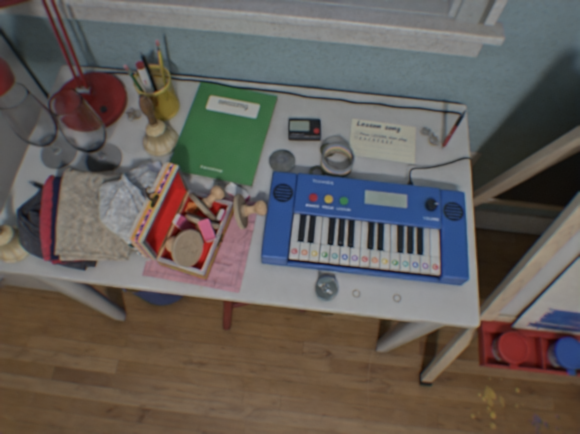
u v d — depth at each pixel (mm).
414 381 1470
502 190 1073
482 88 1059
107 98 1039
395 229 892
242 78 1126
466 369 1488
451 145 1024
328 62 1041
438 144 1024
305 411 1428
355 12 881
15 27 1045
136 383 1454
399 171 993
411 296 878
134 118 1031
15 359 1477
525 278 901
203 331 1527
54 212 858
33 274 885
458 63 996
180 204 905
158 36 1025
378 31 881
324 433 1402
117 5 893
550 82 1014
